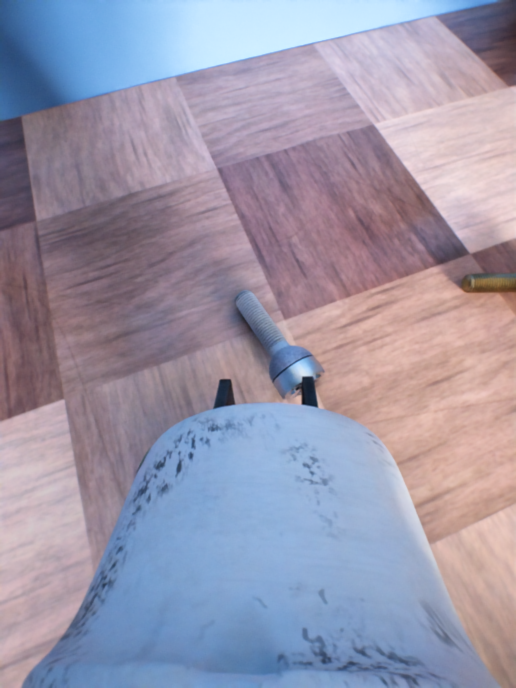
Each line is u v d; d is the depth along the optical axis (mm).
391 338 161
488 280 159
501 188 195
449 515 132
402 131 214
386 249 180
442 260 177
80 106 226
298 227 186
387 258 178
